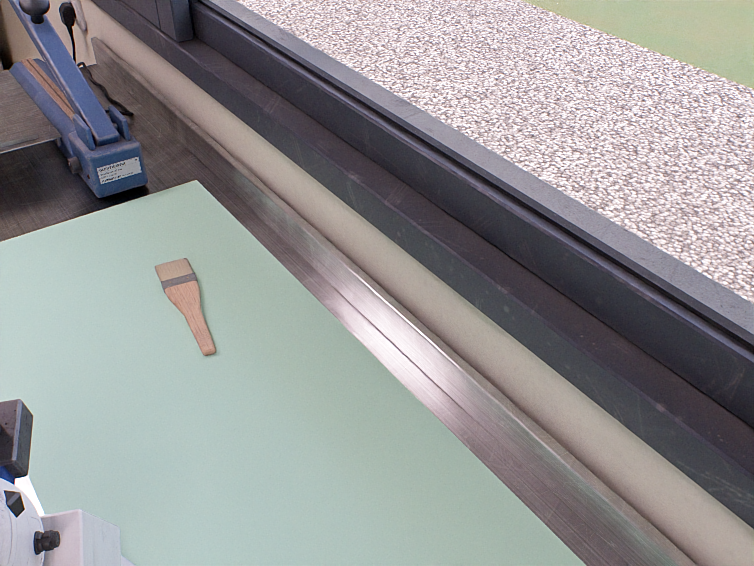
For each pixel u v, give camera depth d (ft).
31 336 3.069
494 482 2.543
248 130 3.724
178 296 3.241
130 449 2.619
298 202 3.546
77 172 3.927
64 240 3.616
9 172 4.137
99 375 2.901
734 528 1.988
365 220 3.058
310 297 3.312
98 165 3.779
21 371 2.909
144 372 2.920
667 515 2.191
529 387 2.532
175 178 4.126
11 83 4.596
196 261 3.506
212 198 3.953
